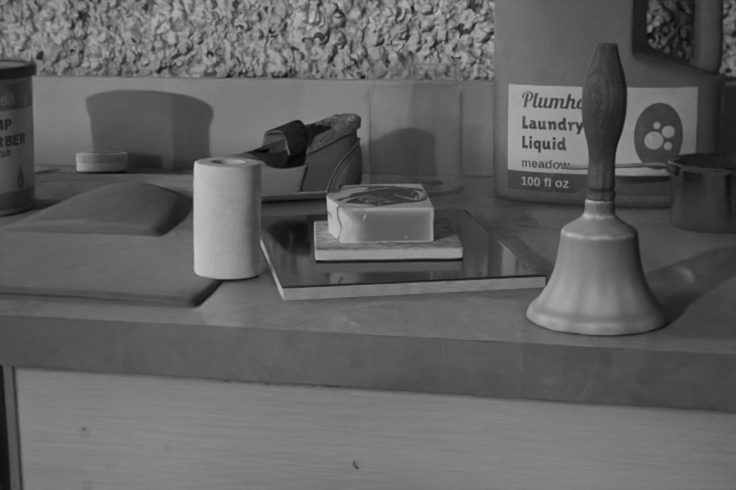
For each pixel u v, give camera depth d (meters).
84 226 1.070
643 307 0.788
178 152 1.389
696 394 0.748
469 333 0.784
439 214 1.083
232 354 0.807
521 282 0.885
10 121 1.120
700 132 1.139
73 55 1.441
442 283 0.877
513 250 0.957
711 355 0.742
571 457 0.798
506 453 0.807
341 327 0.799
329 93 1.341
